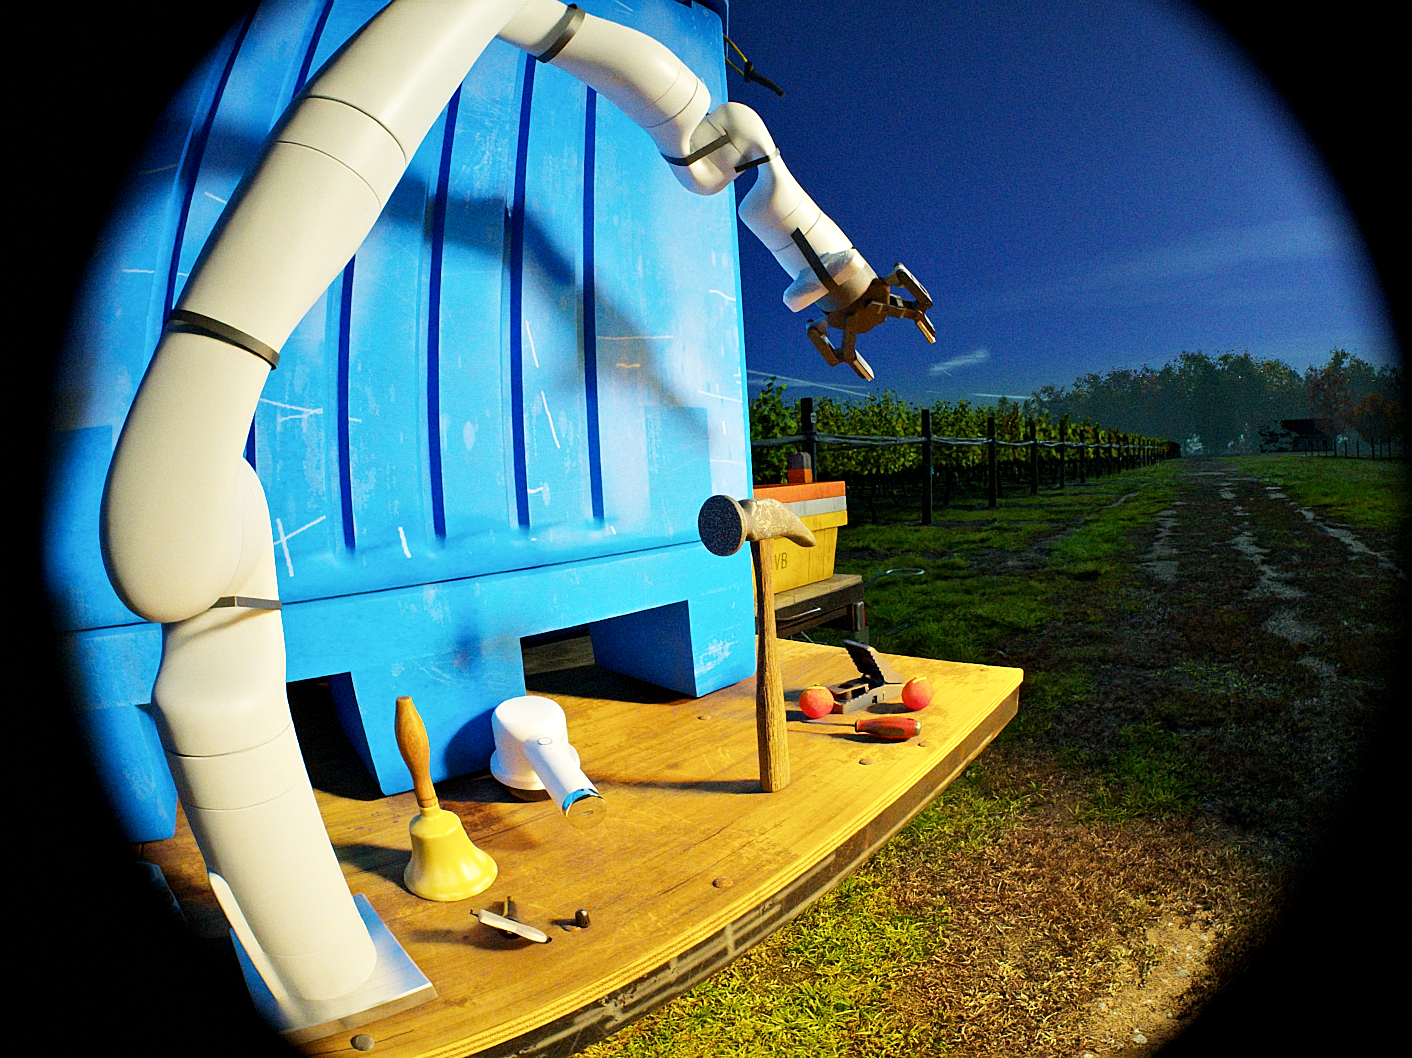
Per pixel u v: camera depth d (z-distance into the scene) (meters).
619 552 0.717
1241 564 3.498
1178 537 5.135
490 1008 0.258
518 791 0.535
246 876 0.203
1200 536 4.977
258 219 0.202
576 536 0.669
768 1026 0.743
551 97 0.617
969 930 0.918
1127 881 0.913
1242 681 1.670
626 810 0.534
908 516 10.087
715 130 0.514
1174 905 0.775
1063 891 0.943
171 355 0.188
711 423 0.815
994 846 1.188
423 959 0.293
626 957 0.323
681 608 0.806
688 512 0.786
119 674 0.310
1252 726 1.340
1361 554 2.886
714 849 0.461
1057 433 16.821
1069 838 1.142
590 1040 0.291
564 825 0.503
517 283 0.614
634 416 0.726
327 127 0.211
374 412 0.505
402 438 0.527
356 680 0.492
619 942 0.339
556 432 0.651
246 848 0.206
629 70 0.404
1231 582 3.059
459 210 0.552
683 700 0.841
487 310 0.586
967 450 10.683
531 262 0.620
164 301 0.344
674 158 0.511
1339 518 4.634
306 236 0.222
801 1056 0.665
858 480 9.390
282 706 0.255
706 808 0.534
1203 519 6.196
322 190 0.220
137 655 0.328
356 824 0.461
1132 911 0.811
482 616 0.594
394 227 0.503
